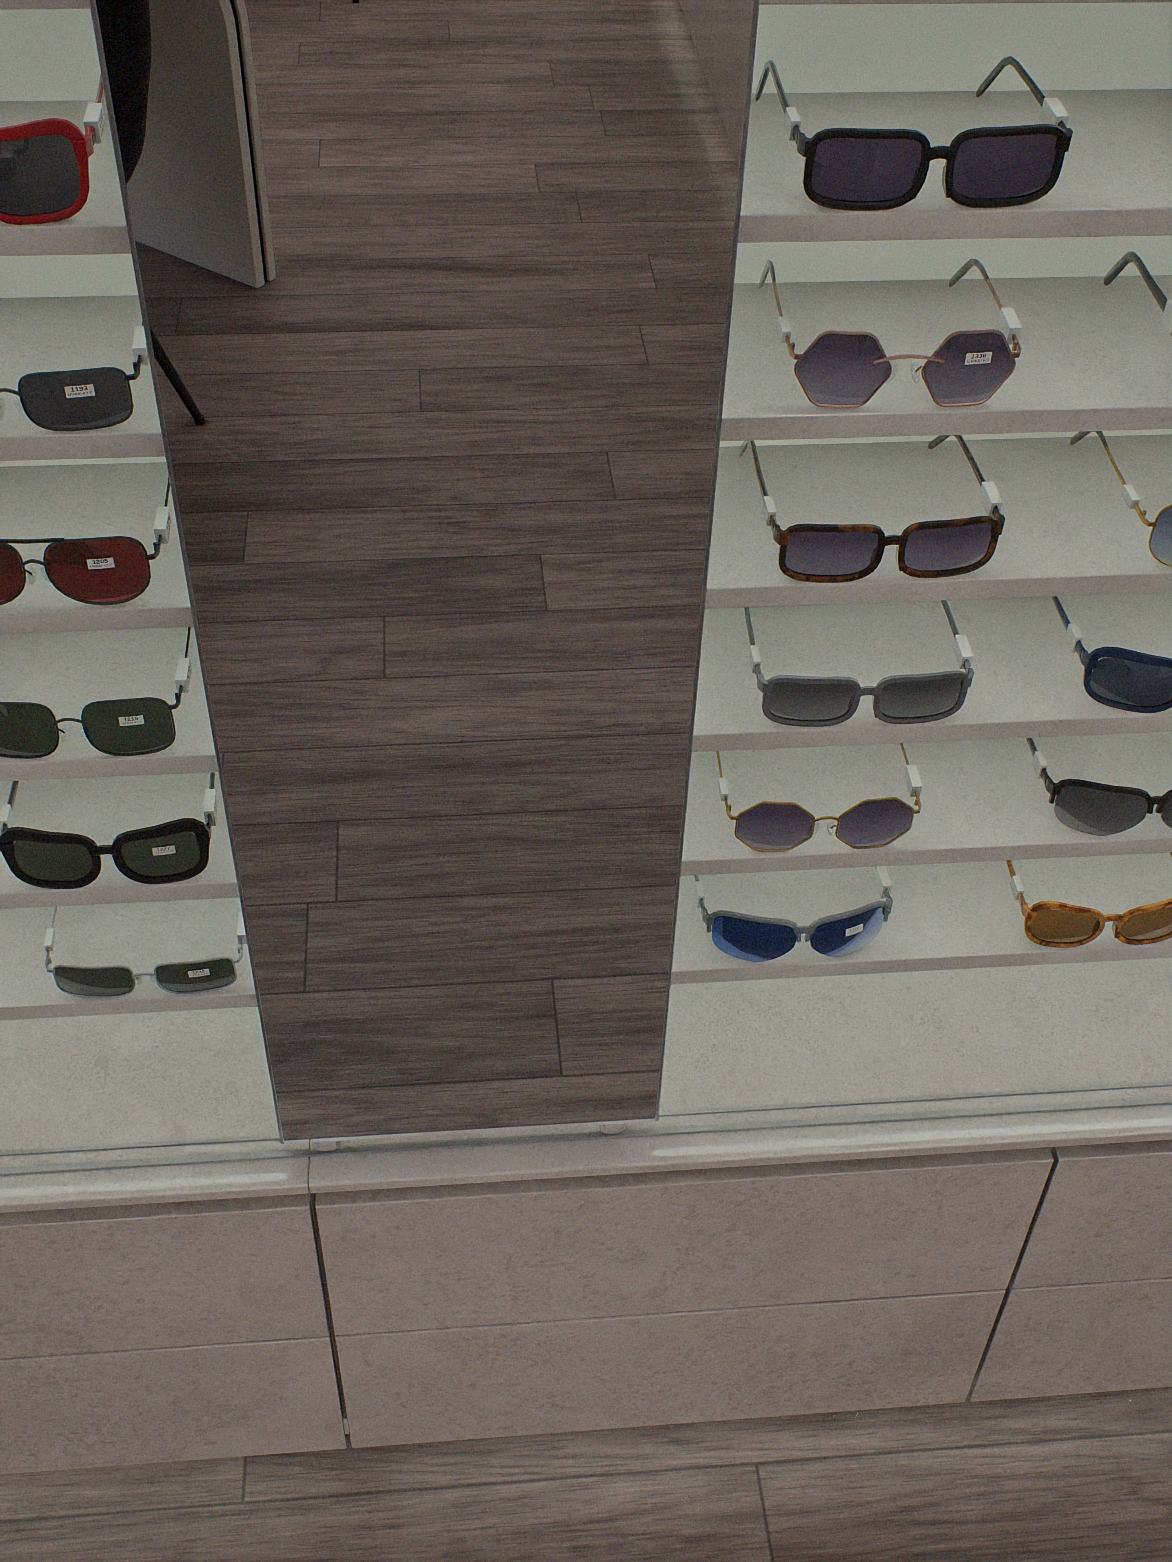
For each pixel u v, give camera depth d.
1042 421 0.992
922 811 1.263
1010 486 1.145
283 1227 1.359
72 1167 1.319
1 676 1.163
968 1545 1.670
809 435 0.985
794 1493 1.703
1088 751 1.316
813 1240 1.443
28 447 0.945
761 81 0.971
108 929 1.319
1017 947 1.329
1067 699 1.173
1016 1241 1.474
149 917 1.329
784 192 0.910
